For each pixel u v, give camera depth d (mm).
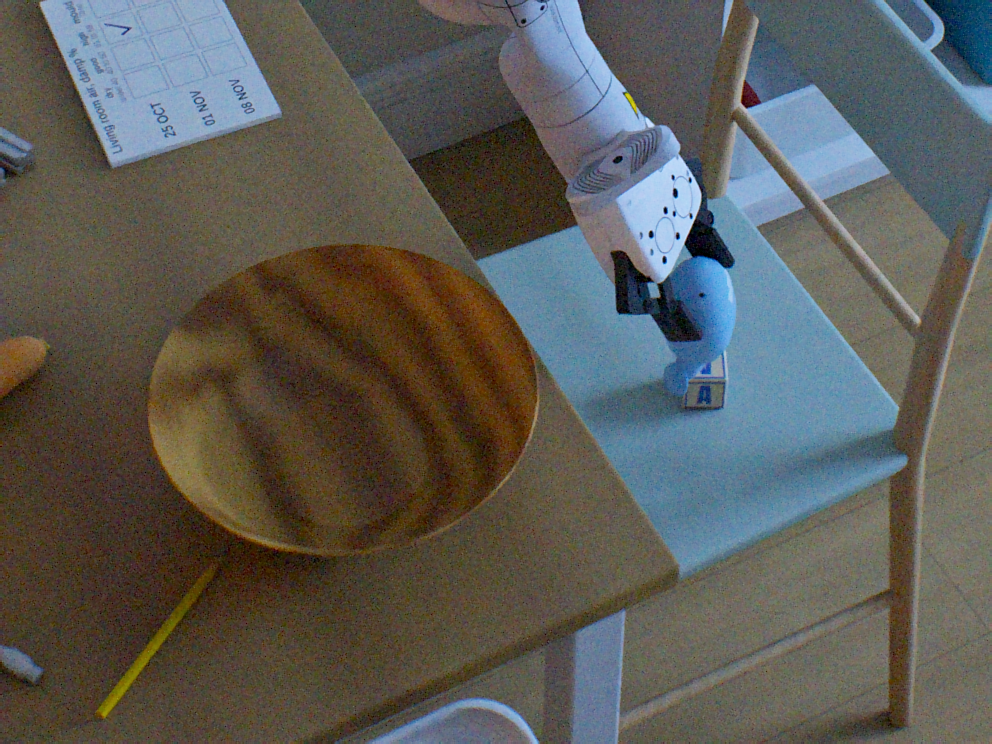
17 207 2104
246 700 1774
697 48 2878
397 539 1826
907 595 2441
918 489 2329
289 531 1846
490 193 3129
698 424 2310
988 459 2846
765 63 3207
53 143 2156
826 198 3126
